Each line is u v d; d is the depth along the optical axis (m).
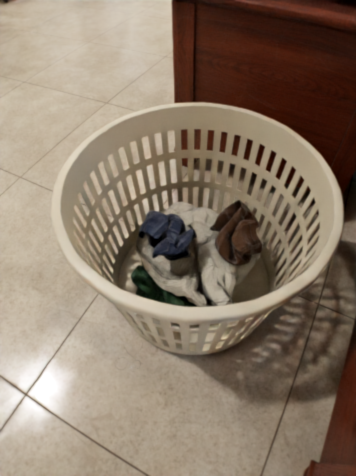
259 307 0.346
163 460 0.501
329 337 0.623
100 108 1.106
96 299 0.677
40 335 0.629
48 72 1.287
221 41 0.597
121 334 0.632
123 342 0.623
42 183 0.885
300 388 0.567
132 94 1.159
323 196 0.476
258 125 0.565
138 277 0.640
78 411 0.546
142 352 0.611
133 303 0.350
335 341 0.618
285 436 0.520
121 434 0.525
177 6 0.576
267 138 0.569
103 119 1.064
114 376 0.584
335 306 0.663
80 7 1.792
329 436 0.454
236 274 0.579
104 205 0.833
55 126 1.047
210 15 0.567
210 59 0.636
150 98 1.140
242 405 0.552
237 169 0.655
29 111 1.109
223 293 0.557
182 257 0.595
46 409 0.546
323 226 0.455
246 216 0.613
